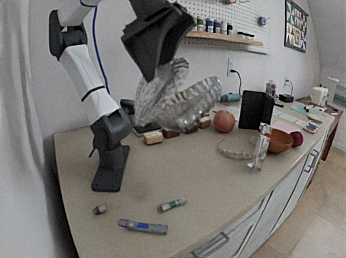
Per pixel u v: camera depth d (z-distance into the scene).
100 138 0.412
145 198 0.401
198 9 0.785
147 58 0.283
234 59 1.087
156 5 0.241
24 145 0.325
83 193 0.399
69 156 0.533
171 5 0.237
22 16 0.348
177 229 0.327
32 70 0.539
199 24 0.761
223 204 0.384
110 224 0.329
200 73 0.988
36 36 0.497
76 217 0.332
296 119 0.848
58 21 0.353
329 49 1.846
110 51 0.691
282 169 0.486
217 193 0.416
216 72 1.049
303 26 1.515
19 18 0.315
